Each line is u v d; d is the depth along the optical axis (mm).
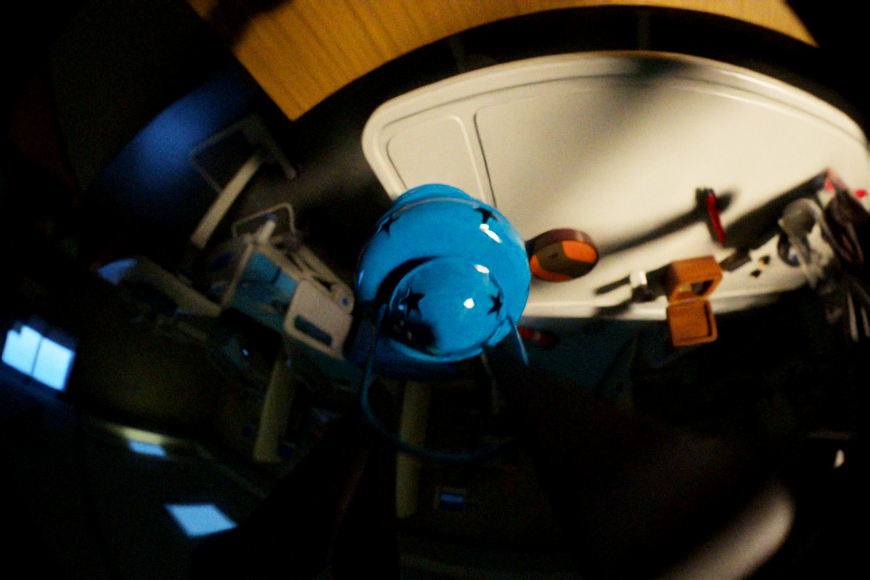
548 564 1292
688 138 135
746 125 90
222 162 1145
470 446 2046
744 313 1444
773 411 1113
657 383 1858
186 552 697
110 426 1400
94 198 1193
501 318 115
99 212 1408
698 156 145
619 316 452
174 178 1202
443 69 744
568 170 211
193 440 2634
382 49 227
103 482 672
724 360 1687
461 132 197
